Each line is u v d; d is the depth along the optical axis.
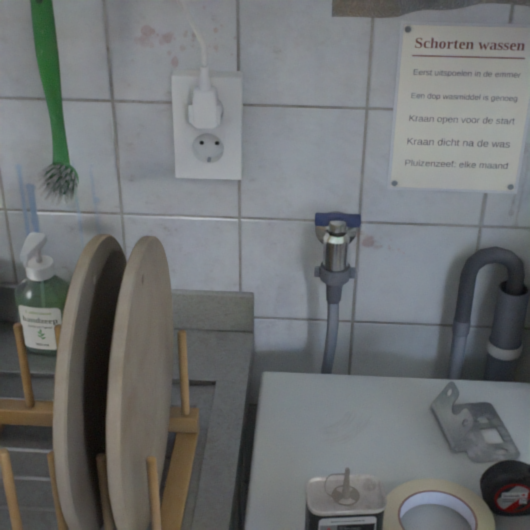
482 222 1.167
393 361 1.287
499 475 0.957
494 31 1.038
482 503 0.970
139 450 0.883
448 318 1.244
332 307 1.175
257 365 1.306
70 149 1.151
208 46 1.071
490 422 1.106
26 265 1.125
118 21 1.063
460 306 1.189
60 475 0.801
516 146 1.107
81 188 1.178
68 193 1.092
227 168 1.129
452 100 1.083
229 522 0.972
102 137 1.140
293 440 1.081
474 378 1.293
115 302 0.968
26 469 1.048
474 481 1.025
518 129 1.096
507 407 1.133
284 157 1.137
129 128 1.131
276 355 1.295
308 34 1.056
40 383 1.180
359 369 1.298
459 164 1.124
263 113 1.109
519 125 1.094
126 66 1.090
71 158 1.157
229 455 1.059
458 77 1.068
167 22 1.060
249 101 1.103
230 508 0.989
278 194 1.164
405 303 1.236
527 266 1.195
